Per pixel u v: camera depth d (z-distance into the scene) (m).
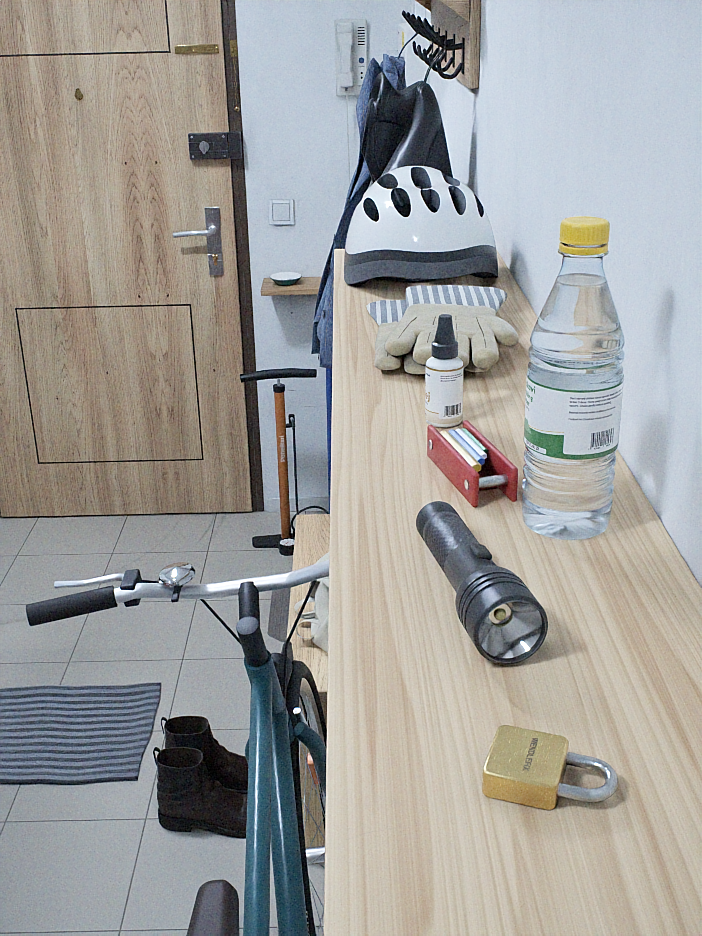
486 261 1.363
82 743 2.802
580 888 0.468
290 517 3.987
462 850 0.490
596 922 0.451
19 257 3.634
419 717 0.579
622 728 0.567
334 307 1.323
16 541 3.860
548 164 1.188
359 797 0.523
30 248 3.622
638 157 0.826
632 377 0.858
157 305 3.702
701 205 0.684
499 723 0.573
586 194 1.006
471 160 1.894
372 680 0.611
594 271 0.980
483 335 1.093
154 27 3.349
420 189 1.365
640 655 0.628
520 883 0.471
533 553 0.743
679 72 0.722
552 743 0.534
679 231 0.730
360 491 0.840
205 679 3.062
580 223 0.690
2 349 3.762
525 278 1.355
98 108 3.444
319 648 2.370
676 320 0.741
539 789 0.508
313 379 3.834
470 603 0.623
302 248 3.647
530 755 0.526
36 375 3.801
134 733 2.833
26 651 3.213
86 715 2.912
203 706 2.947
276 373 3.550
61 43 3.366
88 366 3.789
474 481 0.800
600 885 0.469
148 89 3.422
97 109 3.445
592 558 0.734
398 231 1.326
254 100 3.456
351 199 2.485
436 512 0.740
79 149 3.494
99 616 3.384
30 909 2.307
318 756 1.709
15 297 3.689
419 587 0.704
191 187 3.544
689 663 0.619
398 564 0.733
